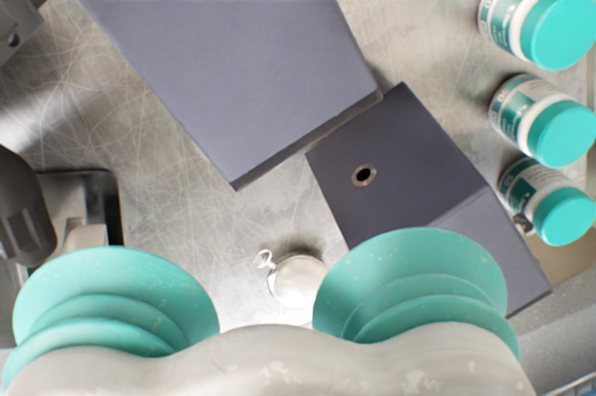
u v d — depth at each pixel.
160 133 0.363
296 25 0.223
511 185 0.442
